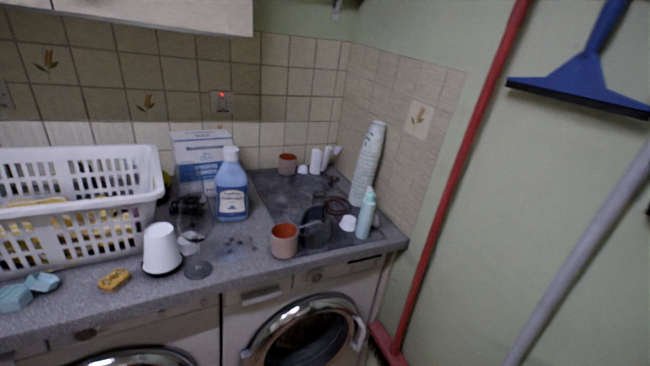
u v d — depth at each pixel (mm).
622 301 624
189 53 1104
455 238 939
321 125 1453
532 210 740
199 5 785
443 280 1001
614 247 623
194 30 847
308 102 1370
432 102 963
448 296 991
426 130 994
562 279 650
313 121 1426
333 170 1522
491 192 822
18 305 717
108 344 892
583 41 633
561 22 662
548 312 688
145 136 1172
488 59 798
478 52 820
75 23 962
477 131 839
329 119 1456
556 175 691
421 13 976
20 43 938
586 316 677
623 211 606
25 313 718
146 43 1046
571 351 711
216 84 1184
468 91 853
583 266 669
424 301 1090
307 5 1188
